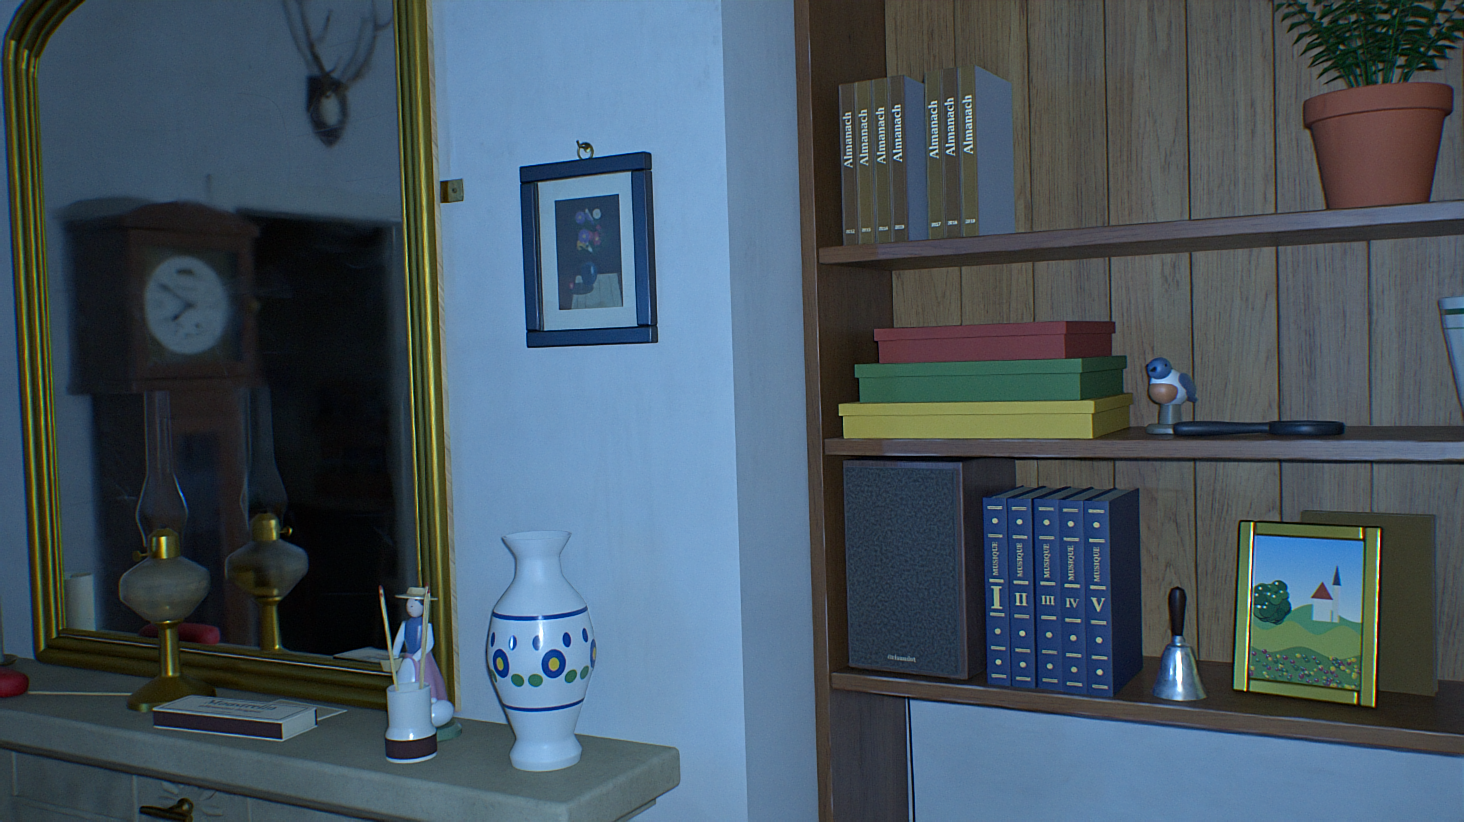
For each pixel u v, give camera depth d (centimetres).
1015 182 186.8
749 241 164.5
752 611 164.4
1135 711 158.0
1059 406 161.3
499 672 157.4
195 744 175.8
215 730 179.5
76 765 213.1
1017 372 164.4
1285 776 174.8
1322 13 153.2
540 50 172.3
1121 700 159.0
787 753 172.2
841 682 176.8
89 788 211.7
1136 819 184.6
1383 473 165.8
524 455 177.0
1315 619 156.4
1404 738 143.9
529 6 172.8
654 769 161.5
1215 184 173.8
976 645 172.1
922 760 199.9
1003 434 165.1
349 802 162.0
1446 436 145.5
